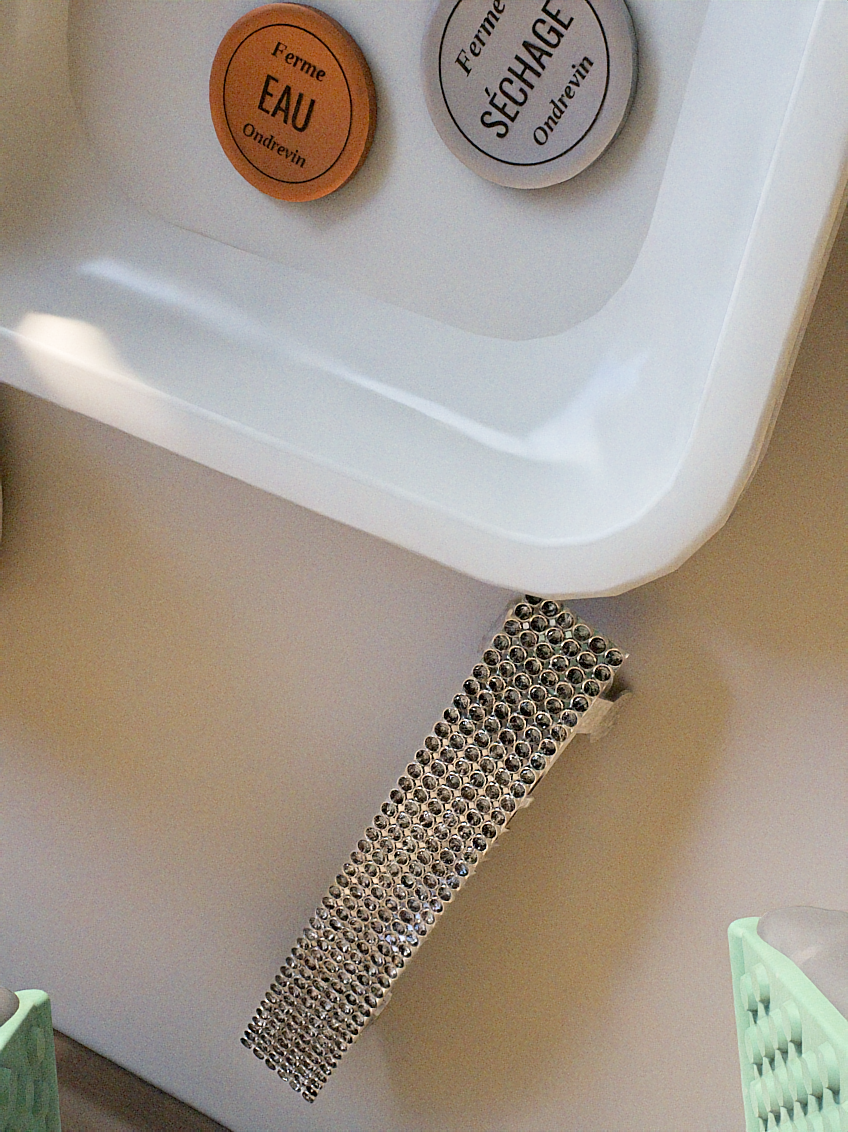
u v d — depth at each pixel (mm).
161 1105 255
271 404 187
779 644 184
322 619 213
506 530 173
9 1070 120
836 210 146
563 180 171
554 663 186
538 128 170
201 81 190
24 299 199
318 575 211
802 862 192
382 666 211
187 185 195
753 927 132
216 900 240
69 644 236
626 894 206
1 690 246
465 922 220
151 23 190
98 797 244
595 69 166
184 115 192
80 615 233
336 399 187
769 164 148
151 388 189
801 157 145
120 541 225
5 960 267
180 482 217
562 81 167
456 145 175
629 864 204
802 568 180
